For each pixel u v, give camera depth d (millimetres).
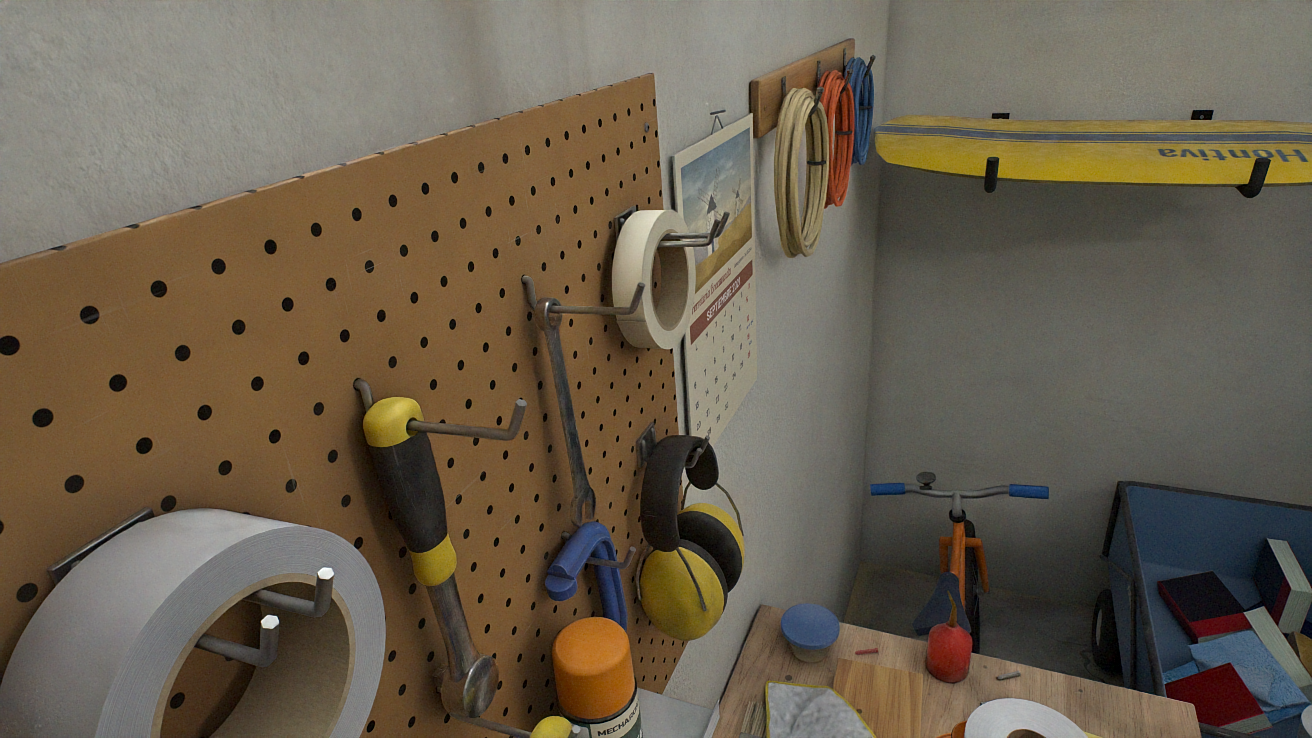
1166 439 2101
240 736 304
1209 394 2011
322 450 359
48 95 262
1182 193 1846
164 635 236
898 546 2585
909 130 1735
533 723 577
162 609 235
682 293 668
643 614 761
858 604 2487
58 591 250
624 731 541
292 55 349
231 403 312
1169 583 2013
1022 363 2166
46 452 252
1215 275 1892
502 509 506
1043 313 2087
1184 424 2067
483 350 467
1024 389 2195
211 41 313
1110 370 2082
